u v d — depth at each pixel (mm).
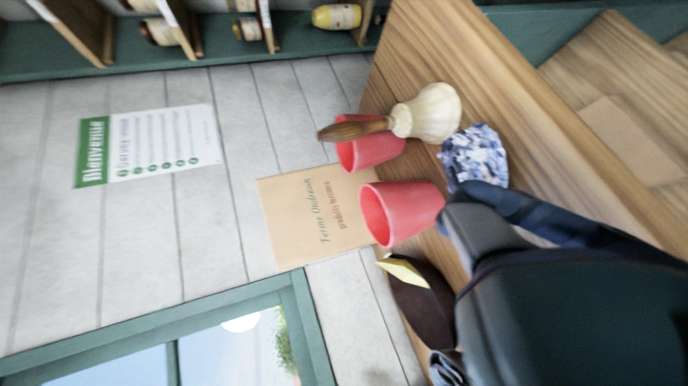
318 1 1014
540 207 82
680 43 515
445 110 239
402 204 273
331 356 548
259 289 577
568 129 163
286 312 629
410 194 284
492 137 197
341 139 239
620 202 142
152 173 680
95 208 621
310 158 770
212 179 697
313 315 568
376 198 359
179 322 590
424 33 254
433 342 360
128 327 514
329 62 990
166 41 755
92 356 543
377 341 572
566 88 438
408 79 302
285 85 895
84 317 521
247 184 705
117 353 550
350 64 994
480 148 198
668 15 431
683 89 318
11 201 603
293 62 955
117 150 697
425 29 251
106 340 500
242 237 637
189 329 587
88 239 588
